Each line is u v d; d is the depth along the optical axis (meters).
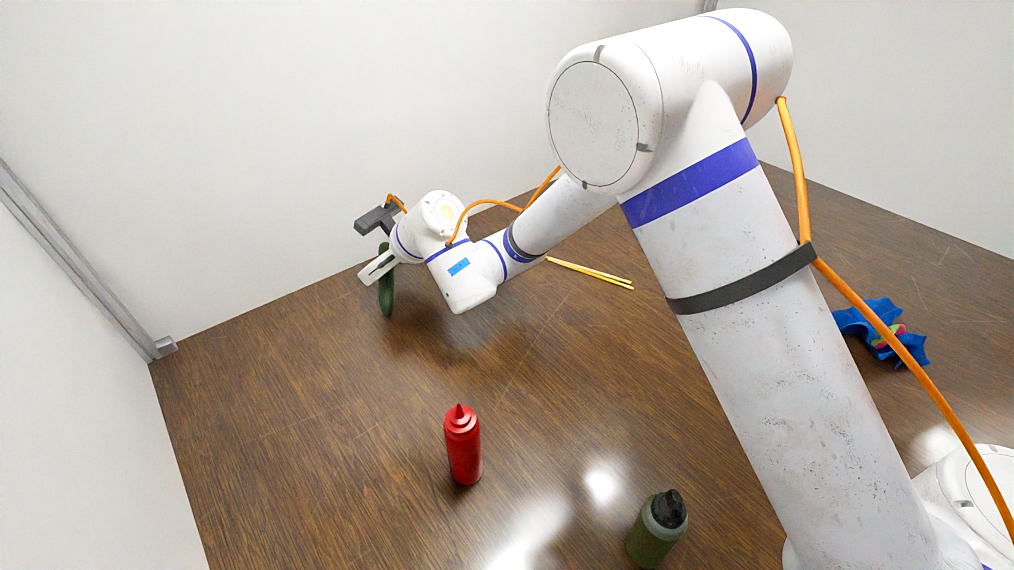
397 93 1.015
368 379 0.931
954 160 1.245
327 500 0.754
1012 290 1.150
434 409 0.882
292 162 0.950
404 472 0.790
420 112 1.077
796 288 0.360
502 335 1.022
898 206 1.390
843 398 0.365
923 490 0.531
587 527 0.727
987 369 0.966
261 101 0.853
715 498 0.762
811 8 1.342
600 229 1.326
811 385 0.363
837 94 1.385
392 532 0.719
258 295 1.064
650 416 0.875
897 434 0.853
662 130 0.333
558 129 0.397
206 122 0.815
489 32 1.079
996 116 1.148
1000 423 0.872
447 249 0.859
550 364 0.964
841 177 1.474
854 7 1.267
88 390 0.614
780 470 0.395
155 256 0.880
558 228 0.752
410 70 1.005
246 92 0.830
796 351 0.361
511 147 1.326
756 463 0.420
